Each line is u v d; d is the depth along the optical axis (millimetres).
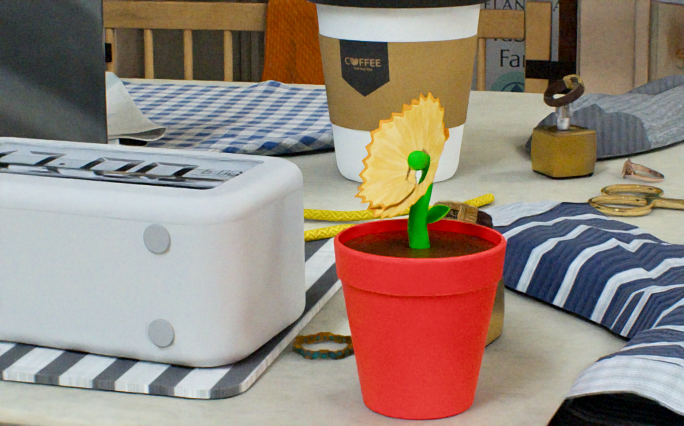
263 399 479
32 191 501
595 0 2390
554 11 3057
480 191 760
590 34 2403
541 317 560
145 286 491
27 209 501
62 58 726
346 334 542
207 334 489
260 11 2556
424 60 750
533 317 560
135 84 1085
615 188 753
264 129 911
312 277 600
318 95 1037
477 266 448
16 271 508
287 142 834
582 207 639
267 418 463
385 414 464
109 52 2633
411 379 456
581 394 439
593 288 554
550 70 2467
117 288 495
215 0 3738
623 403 474
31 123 711
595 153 788
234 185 499
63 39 726
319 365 510
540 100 1021
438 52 751
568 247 578
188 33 2599
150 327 492
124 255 491
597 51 2406
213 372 493
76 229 496
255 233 495
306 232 650
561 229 601
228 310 490
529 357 517
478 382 494
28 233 503
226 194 488
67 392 484
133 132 835
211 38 3694
